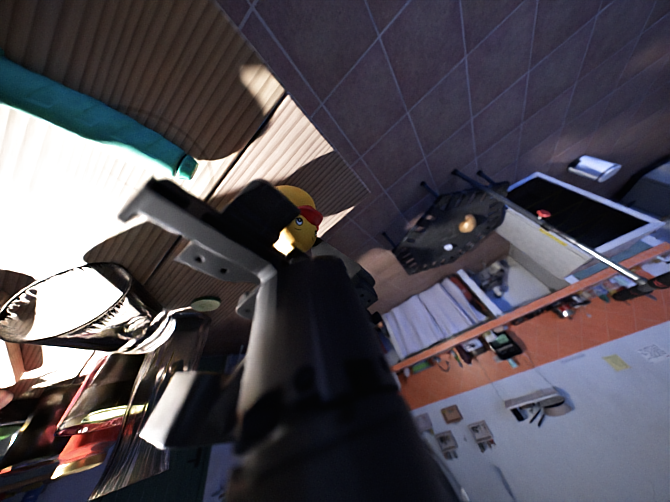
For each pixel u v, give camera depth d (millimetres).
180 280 266
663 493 1733
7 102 99
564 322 2548
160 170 142
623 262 2031
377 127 991
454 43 827
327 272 85
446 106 1022
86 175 150
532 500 2129
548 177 1607
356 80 817
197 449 1931
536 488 2146
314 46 702
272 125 165
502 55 921
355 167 1123
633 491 1817
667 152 2227
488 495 2328
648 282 633
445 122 1088
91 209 169
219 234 72
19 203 150
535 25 870
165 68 123
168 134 148
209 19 115
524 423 2397
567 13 873
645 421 1928
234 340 2377
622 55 1118
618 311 2316
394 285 2667
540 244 1514
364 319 72
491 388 2712
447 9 739
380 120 970
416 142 1126
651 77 1310
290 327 59
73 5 98
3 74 94
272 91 148
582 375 2283
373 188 1281
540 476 2163
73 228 175
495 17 804
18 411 349
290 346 54
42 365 308
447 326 2744
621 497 1840
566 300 2442
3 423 326
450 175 1414
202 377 83
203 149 162
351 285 91
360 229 1552
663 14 1012
